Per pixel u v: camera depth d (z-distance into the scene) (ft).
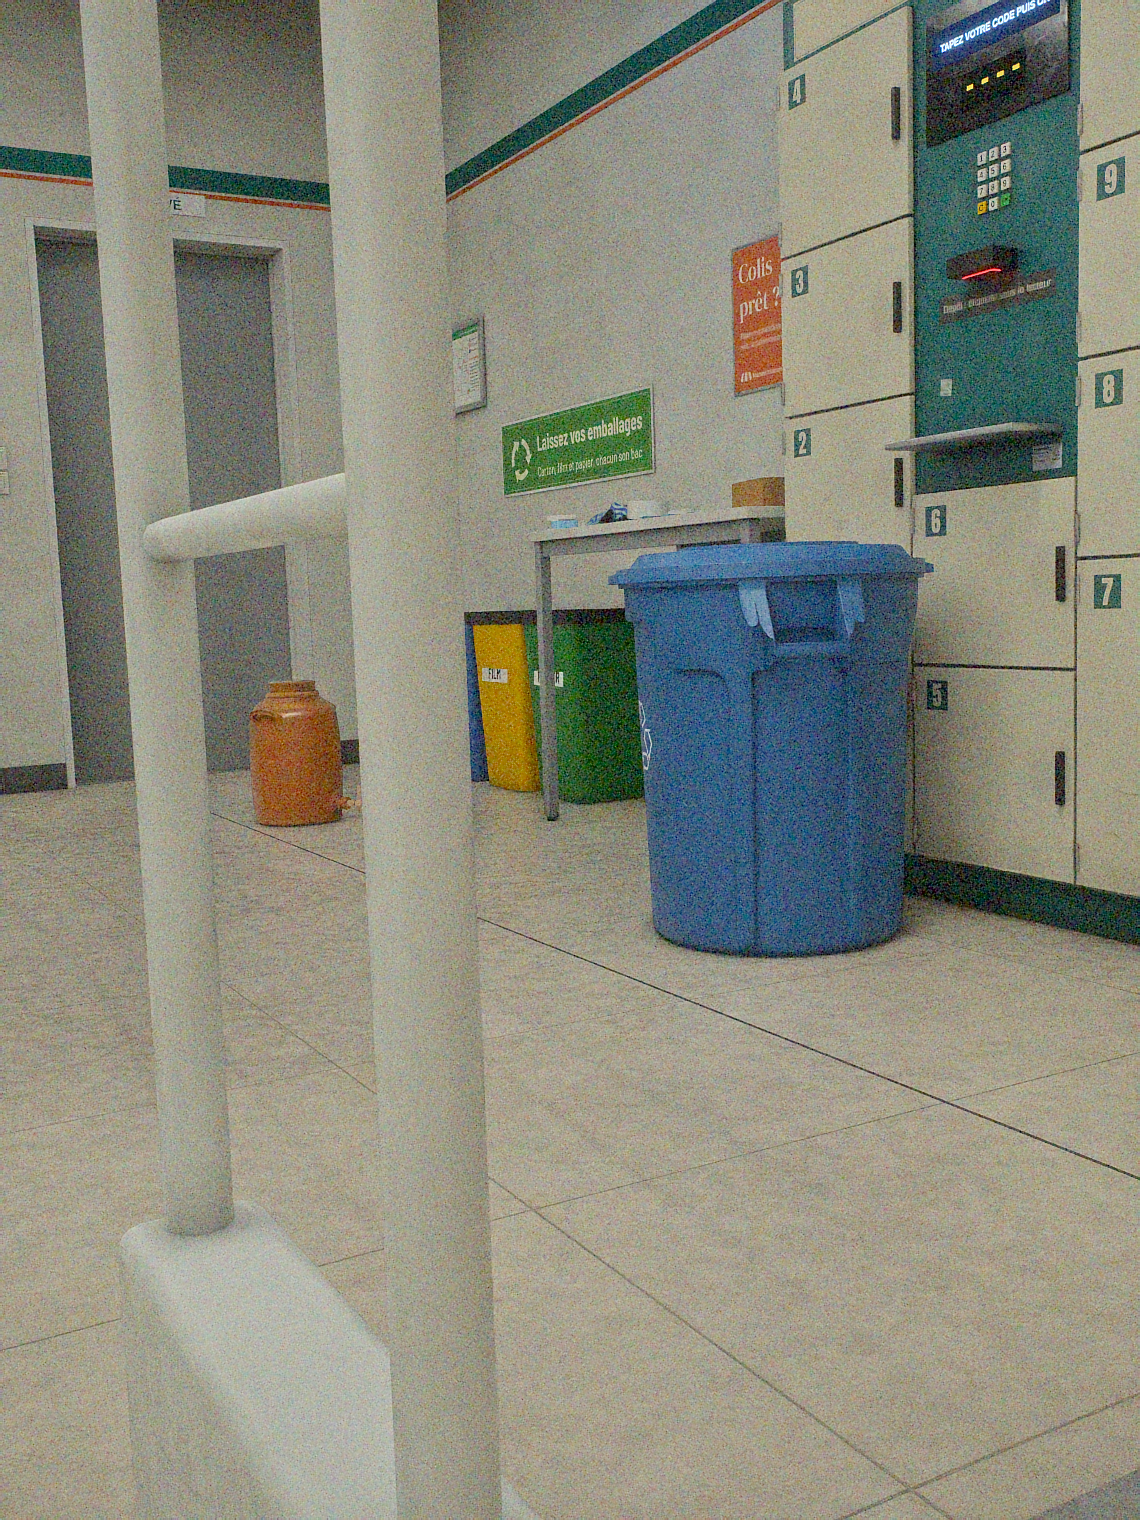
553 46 16.900
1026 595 9.132
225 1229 2.853
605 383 16.527
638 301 15.800
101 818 15.900
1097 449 8.571
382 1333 4.443
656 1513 3.531
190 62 18.816
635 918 10.029
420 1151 1.747
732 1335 4.358
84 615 19.198
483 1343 1.805
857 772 8.674
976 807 9.657
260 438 20.148
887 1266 4.766
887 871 9.000
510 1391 4.093
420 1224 1.759
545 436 17.791
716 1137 5.940
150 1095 6.708
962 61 9.295
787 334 10.946
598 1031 7.446
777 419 13.892
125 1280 2.827
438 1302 1.769
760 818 8.687
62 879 12.295
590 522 13.610
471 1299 1.787
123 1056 7.314
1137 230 8.214
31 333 18.139
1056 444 8.912
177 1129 2.810
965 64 9.275
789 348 10.940
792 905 8.741
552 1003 7.991
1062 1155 5.638
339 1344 2.393
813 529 10.871
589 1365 4.216
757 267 13.932
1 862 13.263
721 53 14.179
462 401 19.646
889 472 10.111
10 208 17.917
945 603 9.748
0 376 18.004
